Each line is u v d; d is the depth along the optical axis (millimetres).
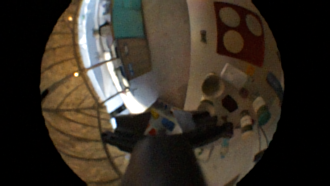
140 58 1464
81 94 1654
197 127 50
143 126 89
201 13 132
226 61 171
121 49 1032
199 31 186
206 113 62
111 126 2242
